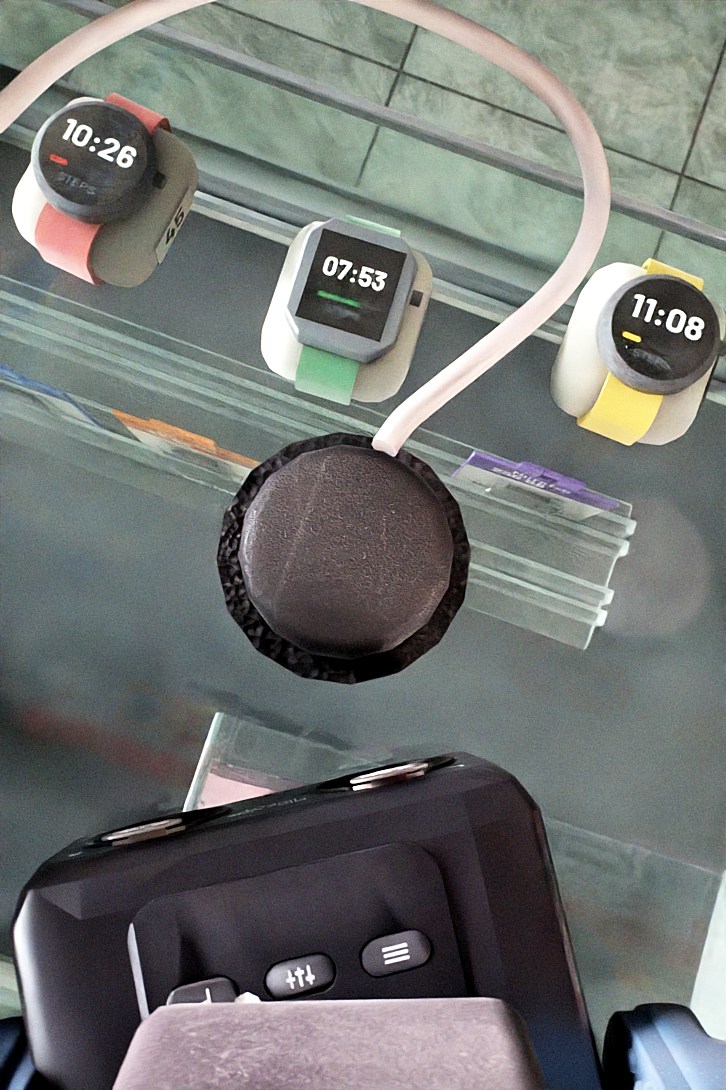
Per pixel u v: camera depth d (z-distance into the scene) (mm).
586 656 635
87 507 630
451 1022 85
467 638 633
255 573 168
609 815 624
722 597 645
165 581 627
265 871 138
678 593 644
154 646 621
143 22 189
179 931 136
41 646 617
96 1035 134
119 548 628
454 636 632
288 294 383
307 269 384
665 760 630
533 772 624
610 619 639
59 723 612
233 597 178
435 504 171
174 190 404
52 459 632
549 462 650
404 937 137
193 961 135
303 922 137
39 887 139
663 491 652
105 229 395
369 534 170
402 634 169
